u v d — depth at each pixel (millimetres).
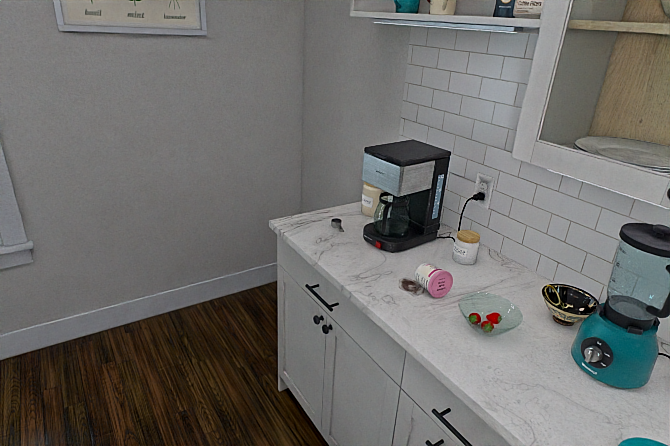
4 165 1973
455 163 1745
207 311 2728
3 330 2250
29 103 1953
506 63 1476
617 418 979
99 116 2120
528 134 1102
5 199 2024
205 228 2646
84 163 2162
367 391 1469
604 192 1290
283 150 2733
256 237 2868
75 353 2348
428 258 1590
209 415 2034
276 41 2449
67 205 2192
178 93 2274
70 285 2346
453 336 1205
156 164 2350
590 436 932
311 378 1838
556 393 1037
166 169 2388
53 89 1981
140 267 2518
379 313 1282
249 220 2791
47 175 2096
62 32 1922
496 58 1503
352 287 1397
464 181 1724
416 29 1782
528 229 1526
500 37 1476
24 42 1865
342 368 1588
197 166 2475
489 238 1674
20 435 1894
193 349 2420
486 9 1493
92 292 2424
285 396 2157
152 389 2155
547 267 1492
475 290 1417
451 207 1807
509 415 972
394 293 1378
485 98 1571
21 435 1894
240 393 2160
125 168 2273
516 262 1591
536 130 1082
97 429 1939
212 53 2290
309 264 1633
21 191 2063
